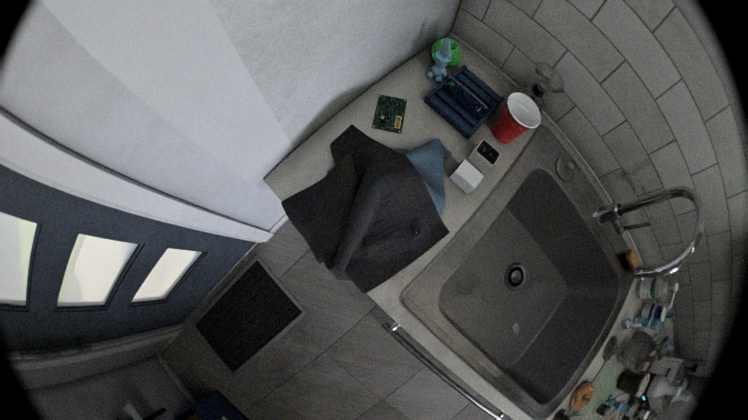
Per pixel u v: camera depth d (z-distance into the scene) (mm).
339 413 1146
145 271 652
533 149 504
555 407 364
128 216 462
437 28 516
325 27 299
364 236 455
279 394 1168
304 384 1188
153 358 1083
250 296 1292
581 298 574
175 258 809
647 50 165
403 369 1209
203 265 1014
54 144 162
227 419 965
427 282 449
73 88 157
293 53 300
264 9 208
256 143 396
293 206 481
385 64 503
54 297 257
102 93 219
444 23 516
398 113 520
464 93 463
